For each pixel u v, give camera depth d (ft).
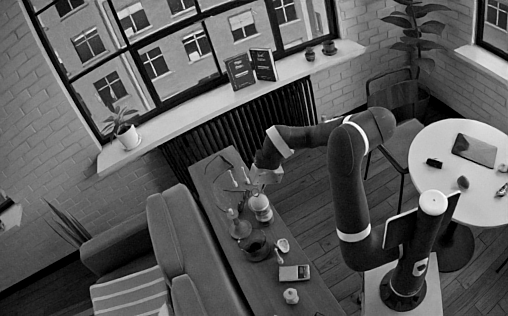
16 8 3.777
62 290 7.170
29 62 4.552
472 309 4.725
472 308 4.739
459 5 5.983
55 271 7.708
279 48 7.276
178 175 7.311
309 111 7.886
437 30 5.864
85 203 7.042
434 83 8.505
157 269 5.392
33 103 5.063
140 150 6.178
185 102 7.020
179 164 7.144
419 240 2.704
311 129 3.894
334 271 6.213
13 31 4.019
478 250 5.524
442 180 4.219
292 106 7.559
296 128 3.915
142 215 5.746
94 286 5.301
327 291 3.627
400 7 7.585
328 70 7.973
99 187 6.990
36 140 5.523
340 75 8.246
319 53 7.262
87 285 7.173
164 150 6.775
